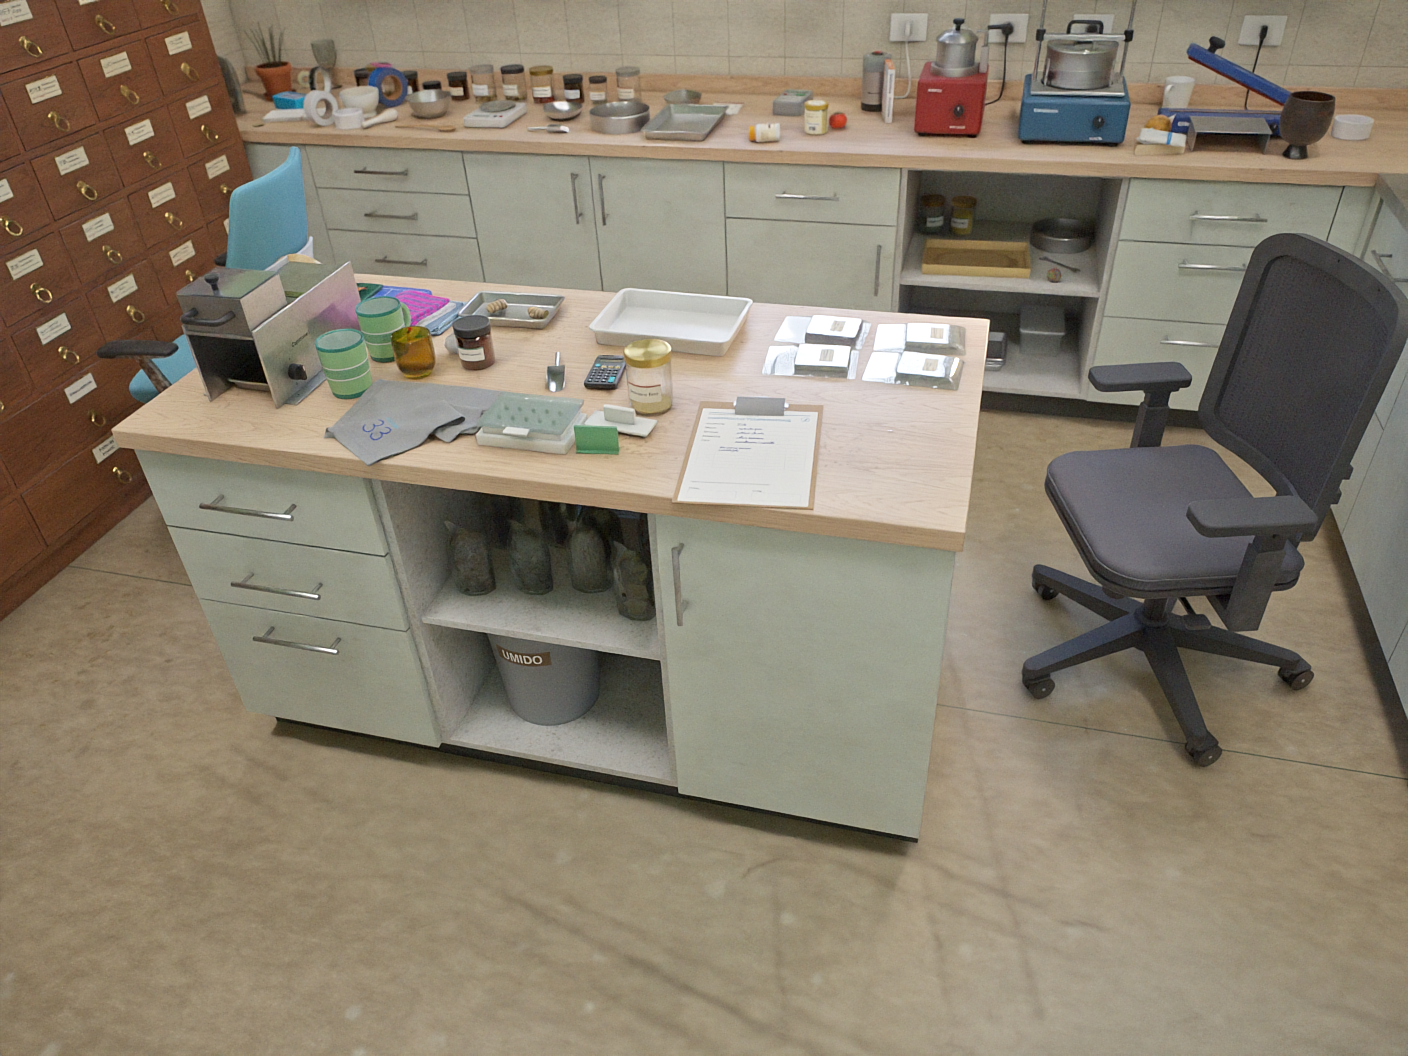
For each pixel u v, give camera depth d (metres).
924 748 1.909
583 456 1.808
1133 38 3.319
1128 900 2.051
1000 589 2.823
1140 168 2.933
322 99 3.605
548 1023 1.900
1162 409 2.451
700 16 3.623
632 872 2.152
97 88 2.971
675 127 3.409
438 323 2.235
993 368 3.553
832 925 2.035
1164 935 1.987
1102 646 2.450
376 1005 1.942
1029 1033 1.848
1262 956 1.945
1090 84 3.020
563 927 2.056
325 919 2.094
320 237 3.818
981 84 3.073
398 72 3.741
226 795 2.362
